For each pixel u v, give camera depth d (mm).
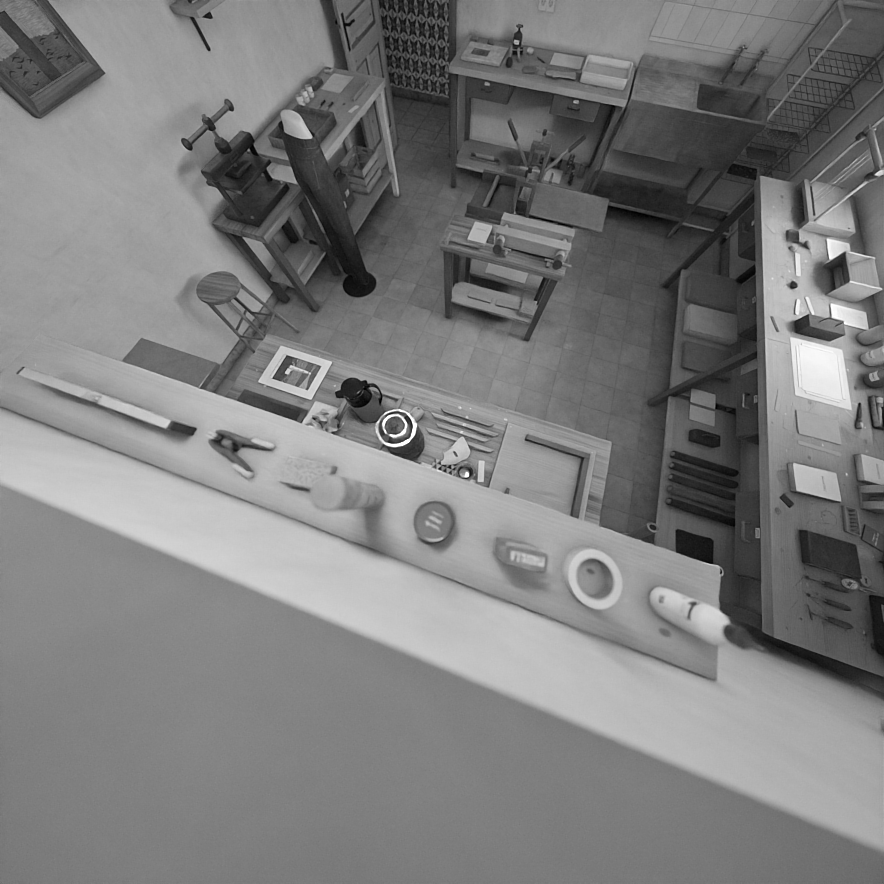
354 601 288
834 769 294
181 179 1631
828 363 1342
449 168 3192
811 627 988
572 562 481
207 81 1602
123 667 122
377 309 2531
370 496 445
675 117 2097
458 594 432
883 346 1284
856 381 1315
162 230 1623
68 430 575
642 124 2185
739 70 2107
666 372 2349
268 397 1253
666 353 2410
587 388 2292
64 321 1378
